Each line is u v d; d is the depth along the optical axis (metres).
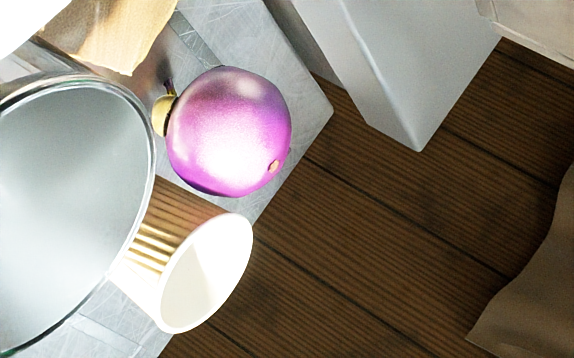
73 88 0.318
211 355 1.559
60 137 0.324
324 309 1.531
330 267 1.552
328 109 0.648
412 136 0.610
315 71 0.665
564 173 1.495
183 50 0.510
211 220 0.474
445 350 1.457
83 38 0.428
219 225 0.515
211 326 1.575
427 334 1.473
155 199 0.486
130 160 0.357
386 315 1.500
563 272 1.389
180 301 0.515
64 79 0.313
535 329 1.369
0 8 0.092
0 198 0.317
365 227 1.557
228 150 0.467
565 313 1.359
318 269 1.556
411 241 1.528
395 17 0.525
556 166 1.502
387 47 0.534
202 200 0.494
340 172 1.601
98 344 0.576
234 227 0.507
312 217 1.589
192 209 0.481
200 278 0.522
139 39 0.453
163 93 0.514
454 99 0.629
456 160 1.551
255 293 1.573
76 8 0.417
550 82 1.550
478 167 1.537
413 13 0.538
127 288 0.486
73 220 0.349
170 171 0.550
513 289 1.389
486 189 1.522
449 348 1.456
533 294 1.379
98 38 0.434
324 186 1.601
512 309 1.378
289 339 1.531
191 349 1.572
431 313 1.481
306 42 0.618
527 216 1.489
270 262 1.584
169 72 0.510
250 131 0.469
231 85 0.473
